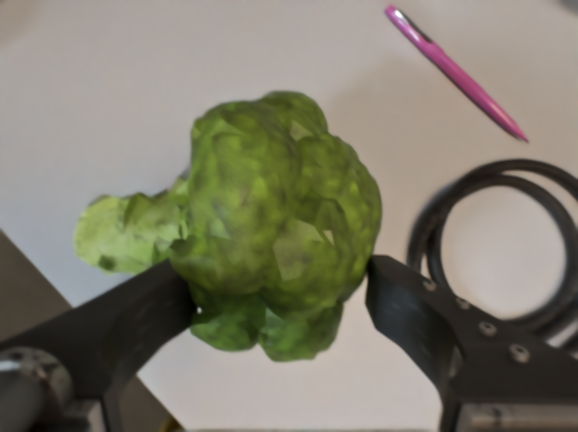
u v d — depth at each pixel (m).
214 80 0.244
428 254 0.240
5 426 0.053
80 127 0.239
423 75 0.249
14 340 0.082
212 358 0.237
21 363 0.059
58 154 0.238
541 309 0.243
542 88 0.253
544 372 0.076
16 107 0.238
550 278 0.248
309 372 0.239
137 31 0.243
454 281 0.245
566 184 0.244
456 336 0.089
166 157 0.240
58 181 0.237
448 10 0.252
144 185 0.239
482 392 0.070
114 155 0.239
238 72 0.244
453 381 0.073
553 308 0.238
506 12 0.254
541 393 0.070
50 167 0.237
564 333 0.247
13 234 0.235
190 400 0.235
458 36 0.251
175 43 0.243
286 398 0.238
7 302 0.977
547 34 0.254
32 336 0.084
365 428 0.239
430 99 0.249
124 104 0.241
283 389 0.238
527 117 0.251
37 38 0.240
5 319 0.976
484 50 0.252
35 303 0.980
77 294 0.235
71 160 0.238
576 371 0.076
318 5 0.248
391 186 0.246
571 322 0.236
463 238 0.247
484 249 0.247
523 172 0.250
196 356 0.237
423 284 0.114
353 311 0.242
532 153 0.251
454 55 0.251
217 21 0.245
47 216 0.236
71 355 0.078
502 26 0.253
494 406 0.067
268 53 0.246
